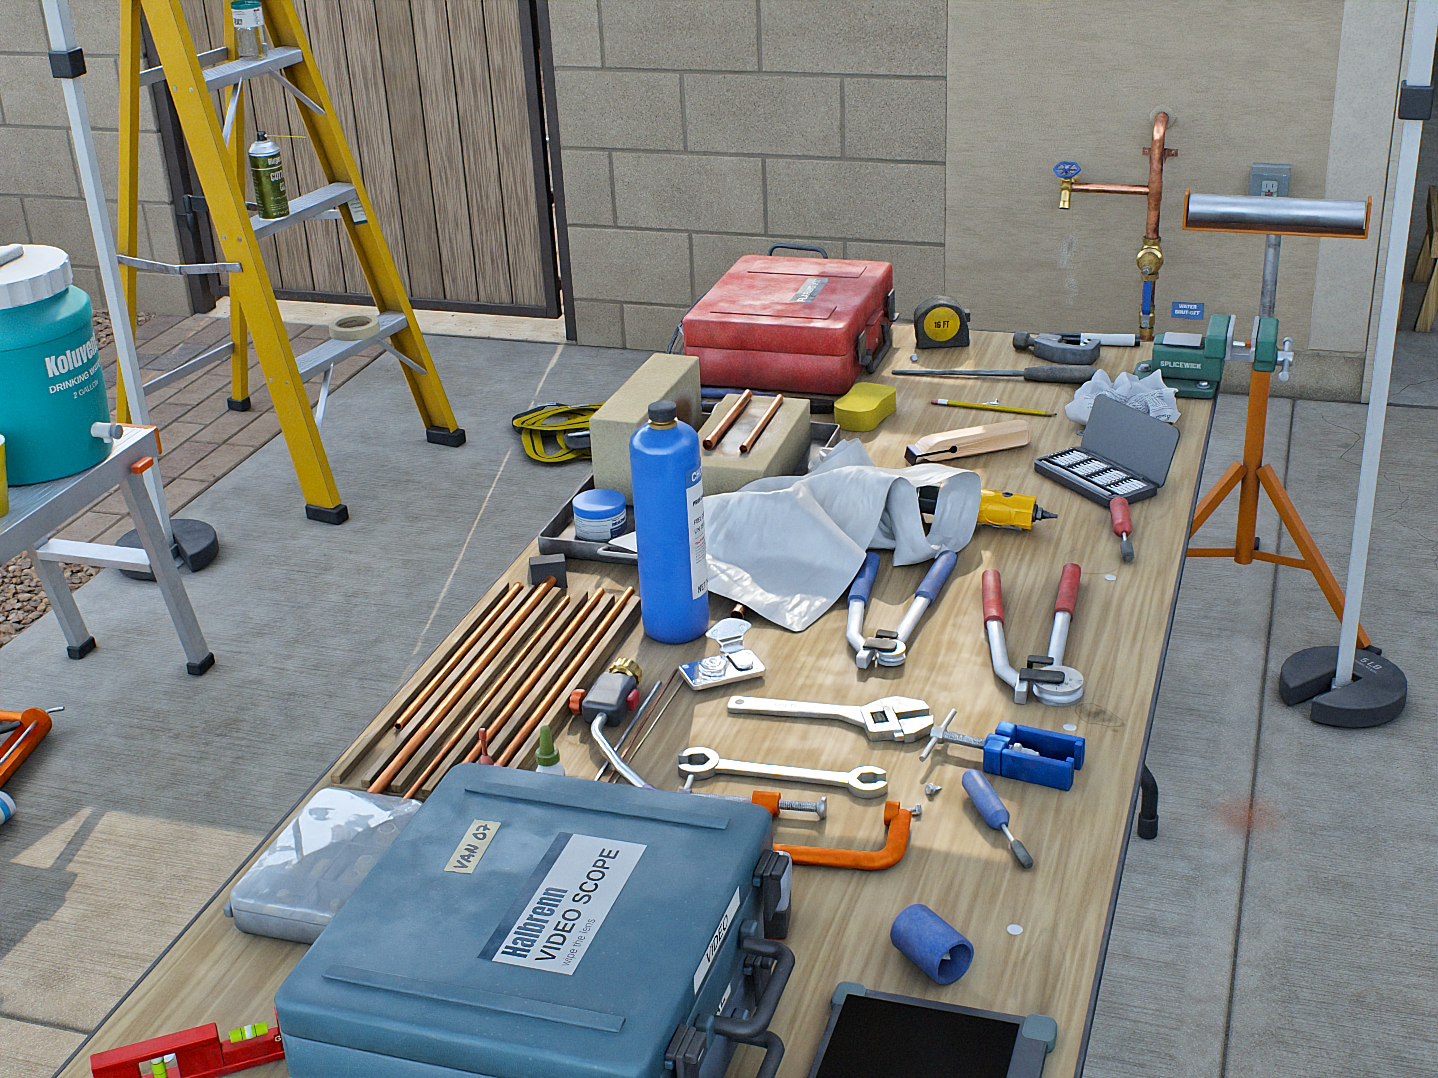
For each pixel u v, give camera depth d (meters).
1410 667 3.253
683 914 1.285
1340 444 4.113
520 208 4.829
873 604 2.024
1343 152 4.083
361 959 1.256
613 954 1.250
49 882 2.861
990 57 4.234
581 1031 1.182
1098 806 1.666
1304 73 4.040
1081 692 1.834
